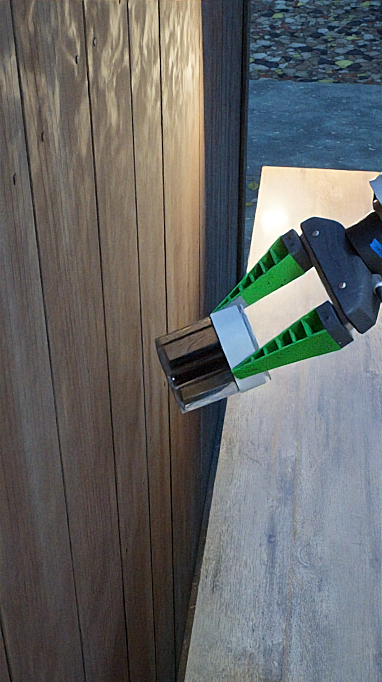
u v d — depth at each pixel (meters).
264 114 4.309
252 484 1.106
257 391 1.234
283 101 4.541
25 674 0.747
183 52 1.395
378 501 1.084
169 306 1.420
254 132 4.029
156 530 1.451
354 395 1.227
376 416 1.195
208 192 1.870
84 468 0.913
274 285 0.892
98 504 0.992
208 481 2.307
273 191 1.643
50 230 0.733
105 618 1.076
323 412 1.202
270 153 3.751
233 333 0.849
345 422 1.187
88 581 0.968
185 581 1.929
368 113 4.357
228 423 1.187
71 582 0.887
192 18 1.468
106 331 0.975
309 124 4.163
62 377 0.802
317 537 1.044
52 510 0.796
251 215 3.284
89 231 0.866
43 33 0.680
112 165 0.948
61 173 0.755
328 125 4.153
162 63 1.205
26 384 0.694
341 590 0.989
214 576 1.004
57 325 0.774
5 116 0.606
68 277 0.800
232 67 2.194
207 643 0.940
